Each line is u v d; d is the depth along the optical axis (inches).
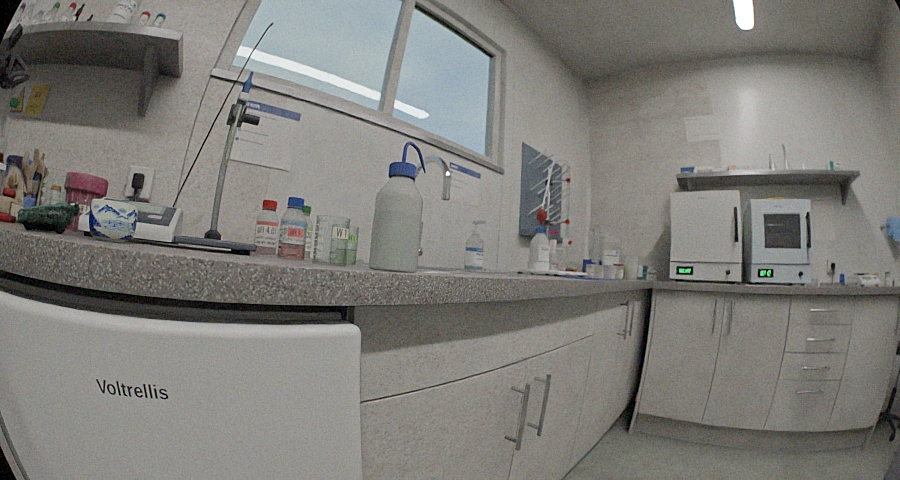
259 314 12.39
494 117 64.61
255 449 9.45
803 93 41.02
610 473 41.81
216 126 27.06
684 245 57.55
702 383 46.35
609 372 45.18
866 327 17.94
